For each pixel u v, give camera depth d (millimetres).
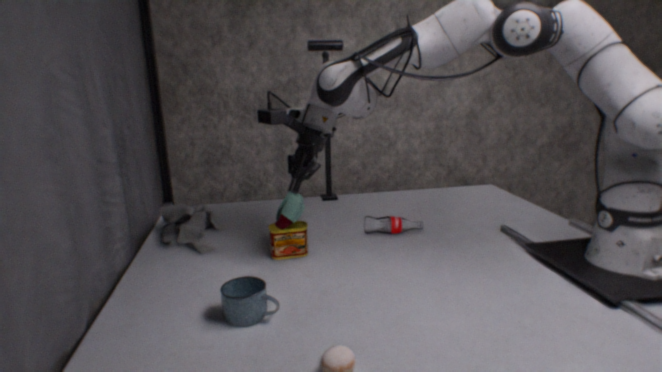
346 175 1948
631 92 855
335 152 1912
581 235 1239
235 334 807
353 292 950
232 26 1706
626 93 860
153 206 1415
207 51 1713
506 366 705
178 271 1069
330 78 979
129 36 1288
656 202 921
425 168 2009
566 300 898
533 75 1987
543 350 742
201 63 1721
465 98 1956
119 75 1203
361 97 1028
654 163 928
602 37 866
